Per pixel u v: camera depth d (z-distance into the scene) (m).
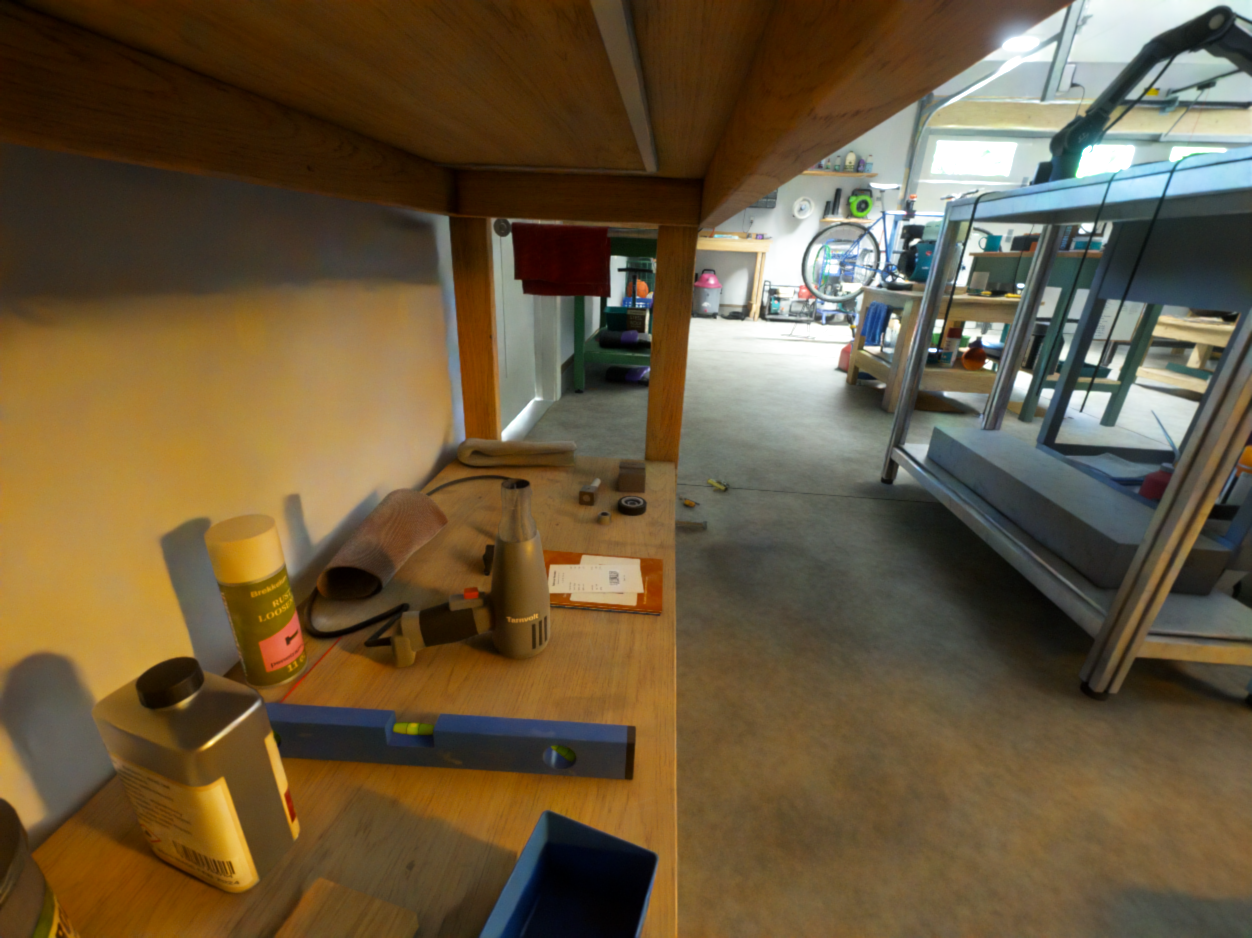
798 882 0.659
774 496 1.719
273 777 0.434
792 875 0.666
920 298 2.493
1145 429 2.643
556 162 0.967
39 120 0.394
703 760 0.811
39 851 0.456
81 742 0.525
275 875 0.446
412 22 0.379
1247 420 0.757
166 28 0.412
